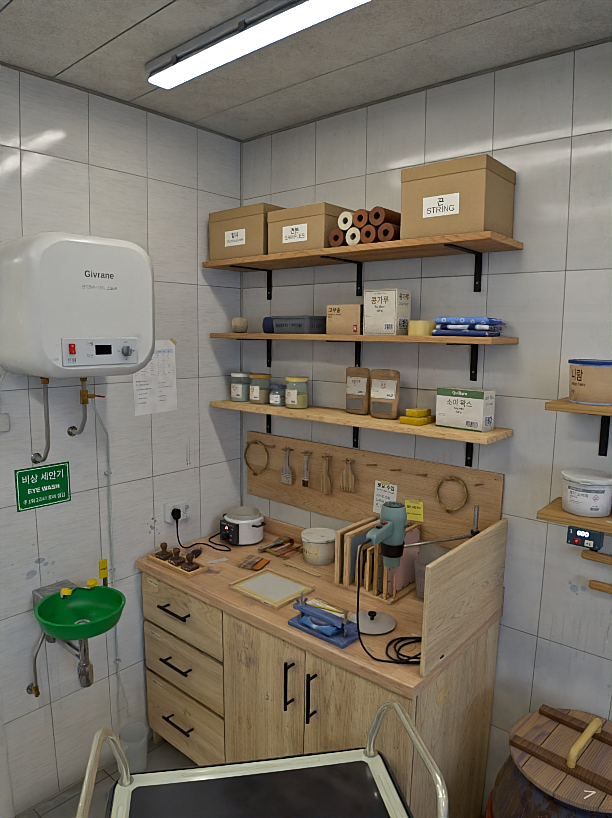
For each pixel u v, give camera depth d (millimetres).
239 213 2262
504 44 1631
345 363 2302
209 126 2367
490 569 1817
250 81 1928
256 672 1928
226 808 1350
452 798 1818
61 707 2146
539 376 1803
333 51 1707
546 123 1706
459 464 2016
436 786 1184
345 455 2325
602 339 1669
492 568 1829
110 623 1862
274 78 1903
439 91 1922
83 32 1584
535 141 1734
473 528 1911
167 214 2299
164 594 2247
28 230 1887
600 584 1683
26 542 1989
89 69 1823
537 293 1781
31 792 2075
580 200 1668
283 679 1842
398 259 2096
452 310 1977
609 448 1685
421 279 2044
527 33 1561
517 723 1622
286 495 2565
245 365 2683
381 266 2147
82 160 2003
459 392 1837
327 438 2401
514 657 1943
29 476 1972
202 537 2615
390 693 1562
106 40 1634
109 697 2310
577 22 1487
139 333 1858
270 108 2169
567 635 1816
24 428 1948
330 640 1703
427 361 2060
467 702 1813
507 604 1944
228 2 1442
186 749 2265
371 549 2017
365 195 2162
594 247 1657
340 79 1905
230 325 2618
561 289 1731
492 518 1935
